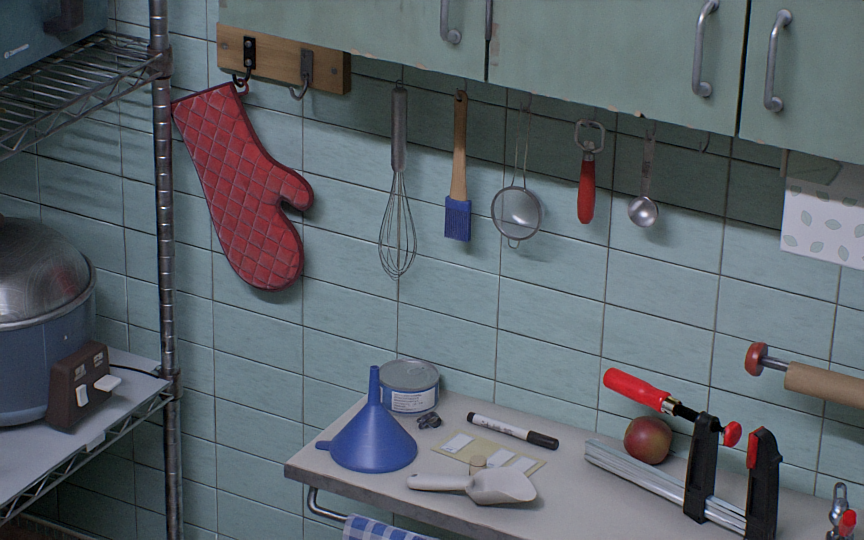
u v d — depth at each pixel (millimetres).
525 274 2915
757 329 2774
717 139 2699
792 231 2498
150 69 2981
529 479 2844
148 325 3284
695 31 2321
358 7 2518
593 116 2772
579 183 2758
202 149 3030
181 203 3161
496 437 2938
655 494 2819
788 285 2728
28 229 3039
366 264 3039
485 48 2457
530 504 2791
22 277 2945
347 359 3121
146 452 3388
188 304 3229
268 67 2966
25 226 3048
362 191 2994
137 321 3292
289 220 3021
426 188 2940
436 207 2944
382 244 3015
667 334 2842
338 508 3238
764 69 2299
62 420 3005
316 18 2552
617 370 2791
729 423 2679
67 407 2994
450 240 2954
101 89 3153
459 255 2956
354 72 2927
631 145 2761
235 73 3024
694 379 2849
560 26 2398
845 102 2268
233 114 2983
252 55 2967
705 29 2314
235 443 3289
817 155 2307
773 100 2301
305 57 2924
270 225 3023
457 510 2774
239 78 2967
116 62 2928
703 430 2703
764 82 2304
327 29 2550
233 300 3183
